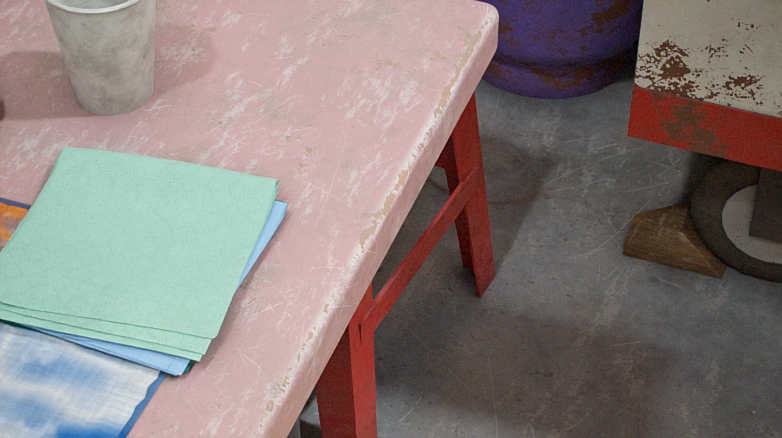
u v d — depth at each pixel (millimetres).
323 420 1812
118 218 1059
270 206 1064
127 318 996
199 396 969
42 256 1033
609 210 2149
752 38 1743
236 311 1018
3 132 1143
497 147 2240
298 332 1005
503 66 2303
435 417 1899
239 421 955
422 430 1885
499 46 2240
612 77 2331
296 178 1107
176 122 1149
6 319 999
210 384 976
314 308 1020
